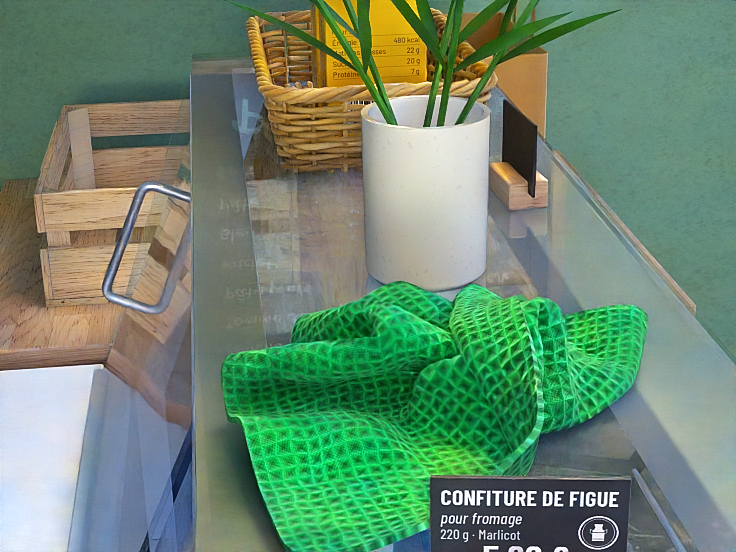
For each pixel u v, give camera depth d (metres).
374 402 0.656
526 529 0.483
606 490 0.475
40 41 2.003
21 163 2.067
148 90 2.049
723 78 2.152
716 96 2.162
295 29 0.748
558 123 2.147
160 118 1.931
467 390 0.618
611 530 0.481
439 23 1.179
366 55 0.738
